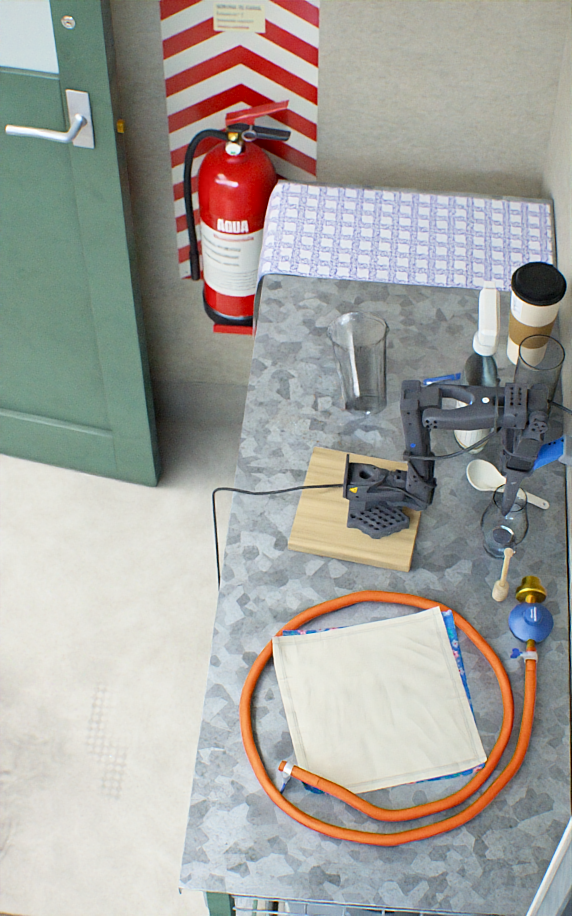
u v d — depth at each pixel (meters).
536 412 1.729
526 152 2.538
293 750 1.756
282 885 1.647
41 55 2.237
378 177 2.624
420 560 1.929
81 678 2.846
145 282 2.910
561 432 2.066
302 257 2.276
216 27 2.376
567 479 2.009
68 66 2.225
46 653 2.880
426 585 1.905
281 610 1.880
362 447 2.046
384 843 1.669
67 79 2.248
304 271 2.258
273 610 1.880
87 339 2.800
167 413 3.244
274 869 1.659
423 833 1.674
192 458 3.186
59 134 2.273
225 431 3.234
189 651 2.887
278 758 1.749
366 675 1.819
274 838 1.684
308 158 2.599
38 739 2.761
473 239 2.307
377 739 1.763
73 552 3.031
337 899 1.637
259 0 2.323
